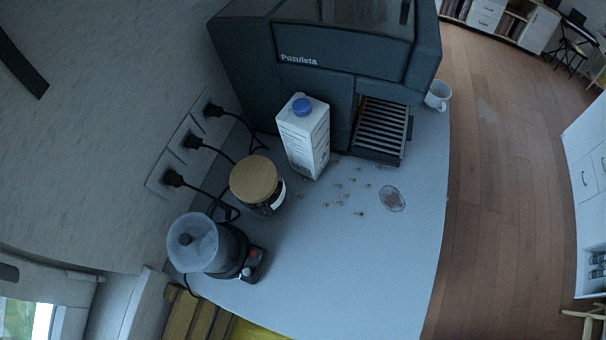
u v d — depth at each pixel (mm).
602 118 915
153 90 351
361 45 293
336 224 490
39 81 148
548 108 1675
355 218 493
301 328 390
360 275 434
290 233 488
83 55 204
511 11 1837
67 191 223
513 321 909
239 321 726
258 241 484
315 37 306
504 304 983
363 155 543
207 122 516
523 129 1577
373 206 503
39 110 162
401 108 598
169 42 348
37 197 173
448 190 1401
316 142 415
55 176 201
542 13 1552
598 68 1634
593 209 921
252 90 458
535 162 1416
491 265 1124
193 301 527
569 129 1356
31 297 179
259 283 440
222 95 559
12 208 132
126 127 315
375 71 324
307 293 425
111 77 261
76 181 237
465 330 961
